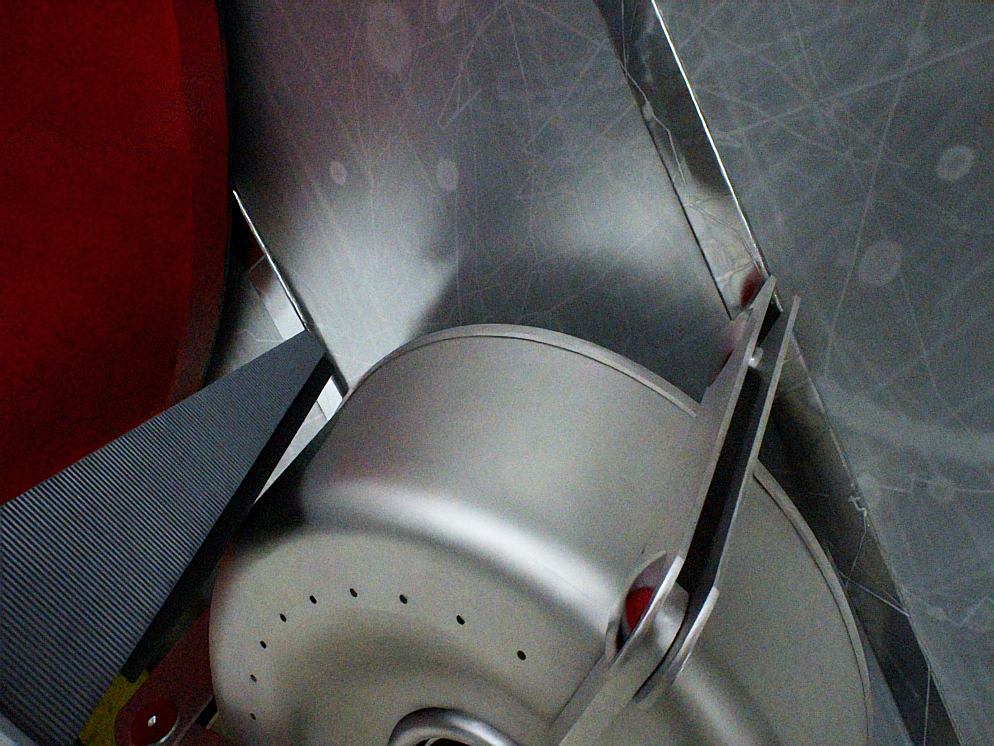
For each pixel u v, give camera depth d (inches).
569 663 2.82
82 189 3.72
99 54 3.60
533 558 2.79
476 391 3.37
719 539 2.40
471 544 2.86
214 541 2.89
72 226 3.74
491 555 2.83
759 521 3.25
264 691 3.88
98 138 3.71
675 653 2.21
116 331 4.26
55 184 3.60
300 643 3.58
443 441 3.13
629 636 2.26
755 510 3.26
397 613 3.16
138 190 3.99
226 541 2.92
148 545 2.54
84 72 3.56
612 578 2.75
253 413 3.24
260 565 3.47
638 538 2.89
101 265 3.97
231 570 3.64
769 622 3.00
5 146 3.36
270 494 3.47
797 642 3.08
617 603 2.36
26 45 3.33
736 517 2.39
